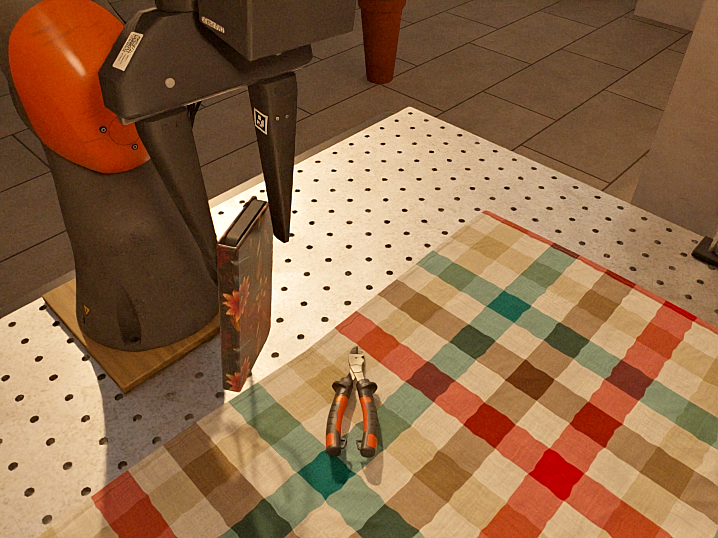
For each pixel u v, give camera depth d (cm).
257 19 26.6
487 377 86.8
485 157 131.0
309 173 126.1
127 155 67.5
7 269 235.4
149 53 33.0
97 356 87.7
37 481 74.6
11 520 70.8
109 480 74.8
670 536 69.5
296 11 27.8
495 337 92.4
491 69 373.0
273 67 38.7
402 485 74.4
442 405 83.2
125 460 76.9
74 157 67.6
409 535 69.6
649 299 98.6
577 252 107.5
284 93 40.7
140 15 34.1
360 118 325.8
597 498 73.1
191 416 82.8
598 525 70.5
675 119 115.7
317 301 98.3
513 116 328.1
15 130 316.9
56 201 269.2
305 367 88.1
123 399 83.9
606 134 314.2
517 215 115.5
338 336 92.5
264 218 46.7
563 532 70.0
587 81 361.3
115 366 86.4
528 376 86.9
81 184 78.5
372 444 75.5
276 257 106.3
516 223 113.7
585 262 105.3
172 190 39.0
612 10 454.1
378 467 76.2
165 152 36.7
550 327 94.0
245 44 27.5
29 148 303.2
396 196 120.1
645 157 297.6
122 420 81.4
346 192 121.1
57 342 91.6
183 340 90.1
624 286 100.8
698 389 85.1
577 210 116.8
